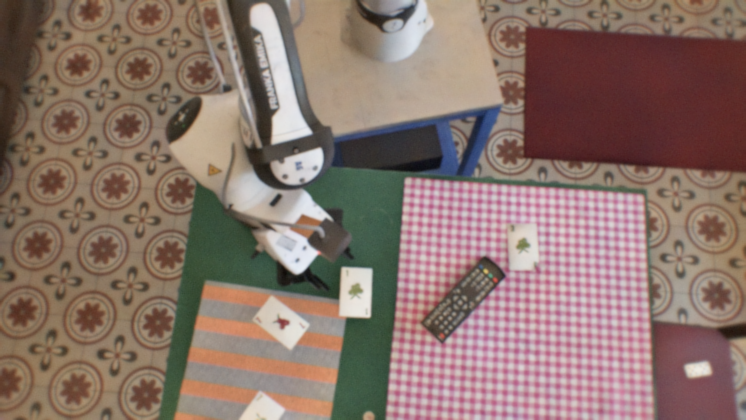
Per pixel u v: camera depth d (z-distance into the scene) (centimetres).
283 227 80.7
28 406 172.7
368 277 105.2
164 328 177.9
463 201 108.6
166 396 100.6
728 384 127.6
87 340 177.3
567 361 101.1
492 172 189.0
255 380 100.7
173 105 196.5
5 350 176.9
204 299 104.4
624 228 106.9
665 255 181.5
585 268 105.2
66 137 194.1
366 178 110.1
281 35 65.5
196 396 100.2
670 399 127.0
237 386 100.5
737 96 194.0
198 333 102.9
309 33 124.4
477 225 107.4
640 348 101.5
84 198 188.7
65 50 202.3
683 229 183.5
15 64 183.5
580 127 192.0
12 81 182.6
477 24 124.4
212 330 103.0
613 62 197.7
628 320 102.8
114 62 200.9
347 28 123.7
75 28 204.4
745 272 179.8
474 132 135.9
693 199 185.9
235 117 77.8
